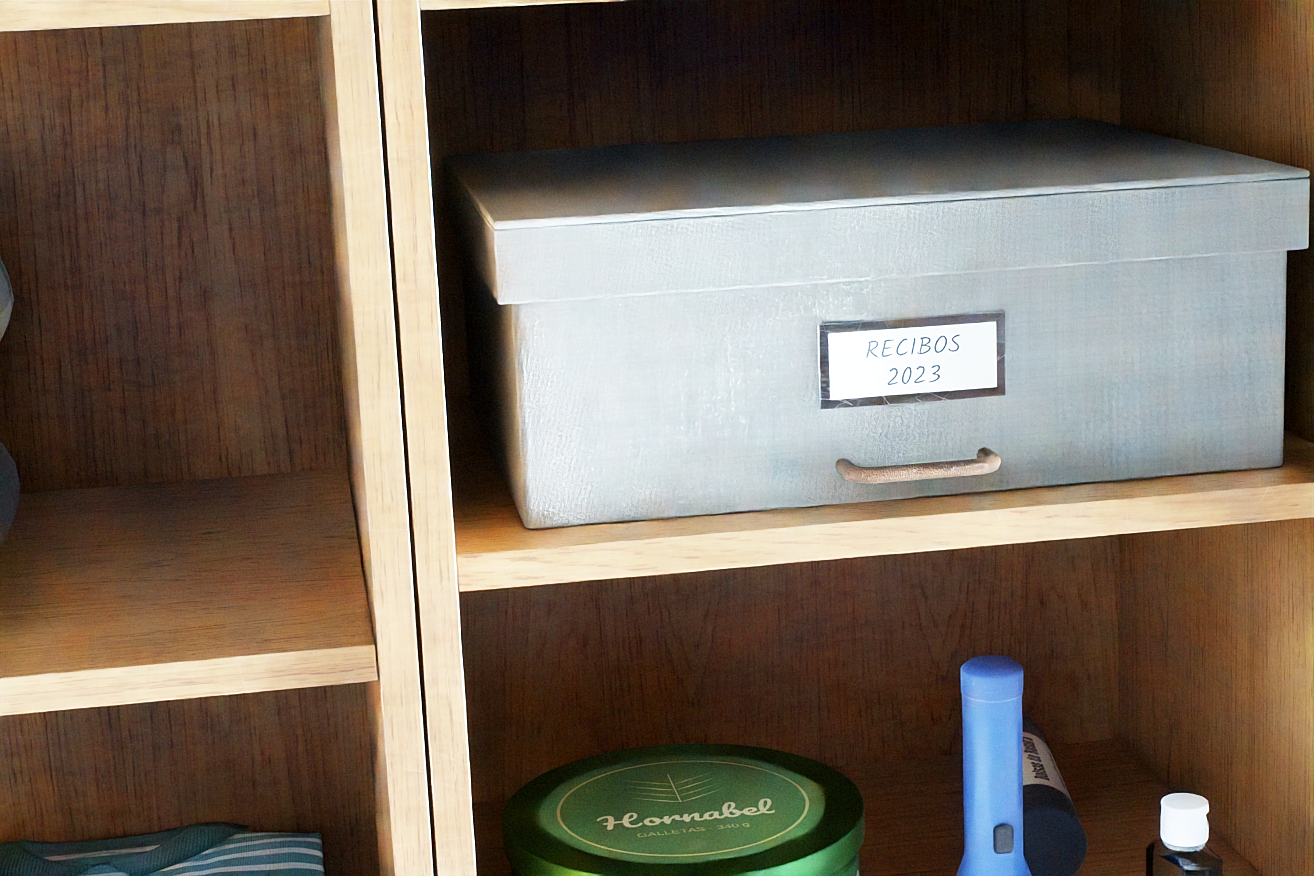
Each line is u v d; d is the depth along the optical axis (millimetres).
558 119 1392
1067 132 1336
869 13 1408
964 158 1229
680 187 1157
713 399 1103
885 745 1517
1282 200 1120
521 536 1093
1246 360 1142
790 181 1162
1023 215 1100
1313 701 1234
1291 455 1183
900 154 1261
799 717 1502
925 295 1108
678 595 1471
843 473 1106
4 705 1048
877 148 1296
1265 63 1230
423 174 1016
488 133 1387
